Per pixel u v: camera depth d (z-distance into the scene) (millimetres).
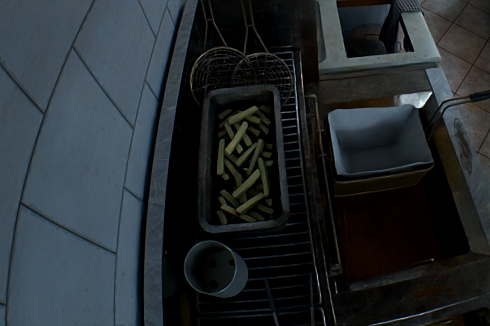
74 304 226
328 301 558
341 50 1206
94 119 374
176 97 605
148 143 529
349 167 986
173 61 662
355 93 1108
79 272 258
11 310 138
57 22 315
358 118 978
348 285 723
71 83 334
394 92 1128
